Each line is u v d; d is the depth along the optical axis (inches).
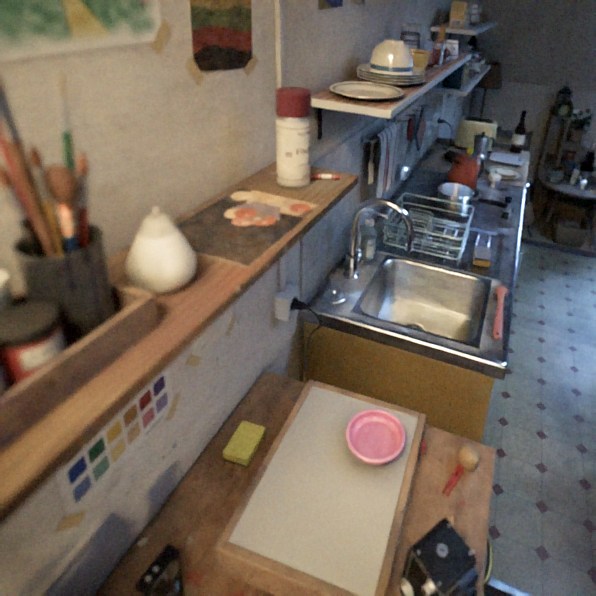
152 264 22.23
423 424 41.07
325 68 48.41
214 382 39.79
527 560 65.61
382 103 44.82
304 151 35.43
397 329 52.17
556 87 172.12
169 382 33.81
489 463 40.99
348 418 41.07
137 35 25.17
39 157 18.40
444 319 63.81
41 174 18.53
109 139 24.81
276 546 31.84
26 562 25.87
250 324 43.78
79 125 23.05
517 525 69.52
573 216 154.67
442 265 65.08
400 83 51.49
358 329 52.74
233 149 35.53
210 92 31.72
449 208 79.44
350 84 49.41
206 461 39.36
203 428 39.67
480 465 40.75
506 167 102.91
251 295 42.82
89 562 30.34
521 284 126.24
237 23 33.00
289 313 48.01
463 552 29.54
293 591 30.59
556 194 147.76
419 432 40.30
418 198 85.57
